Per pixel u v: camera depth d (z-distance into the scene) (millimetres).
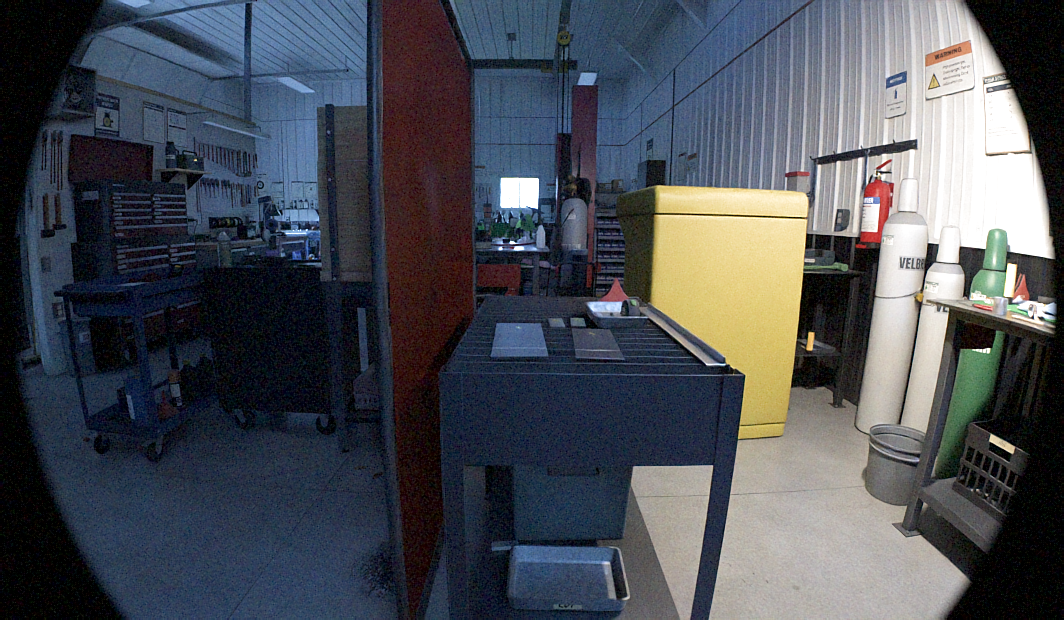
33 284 2751
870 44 2549
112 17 5453
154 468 1891
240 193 5361
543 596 1113
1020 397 1580
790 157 3590
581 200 3834
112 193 3003
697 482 1960
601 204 10019
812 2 3121
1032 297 1555
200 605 1181
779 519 1678
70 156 2915
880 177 2425
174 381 2214
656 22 6904
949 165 2033
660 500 1833
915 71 2200
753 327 2246
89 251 3004
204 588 1252
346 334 2442
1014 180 1629
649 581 1166
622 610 1069
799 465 2072
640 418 886
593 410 883
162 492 1720
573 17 6844
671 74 6713
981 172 1830
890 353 2228
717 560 942
